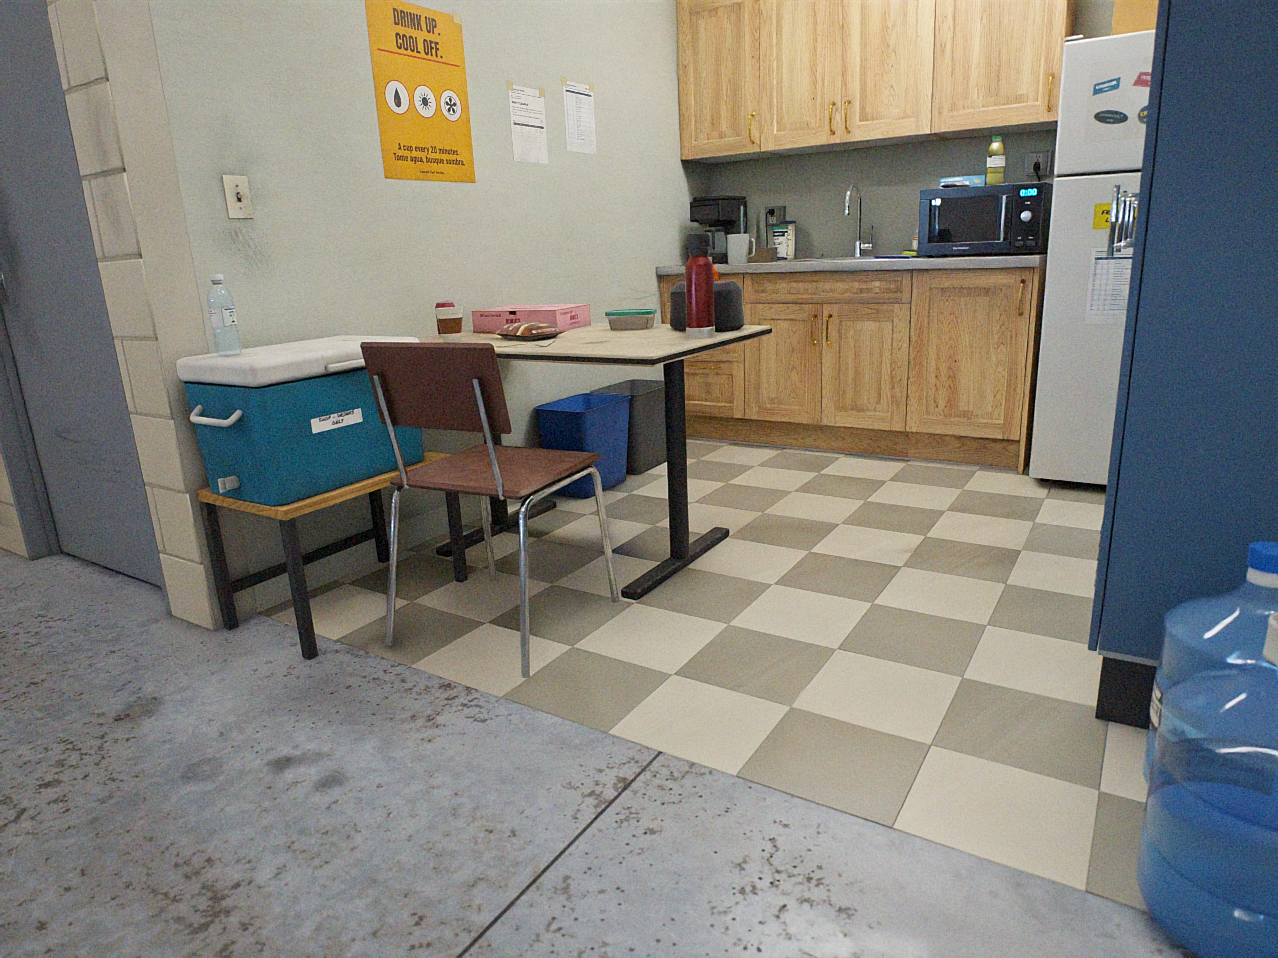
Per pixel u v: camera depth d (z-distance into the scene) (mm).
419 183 2771
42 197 2437
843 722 1739
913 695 1828
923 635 2100
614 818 1483
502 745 1721
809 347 3809
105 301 2185
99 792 1616
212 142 2159
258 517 2398
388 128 2635
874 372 3673
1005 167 3689
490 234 3088
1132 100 2772
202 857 1425
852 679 1908
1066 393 3118
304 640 2114
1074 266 2996
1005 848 1357
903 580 2442
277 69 2290
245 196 2250
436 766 1659
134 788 1625
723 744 1683
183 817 1533
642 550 2787
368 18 2523
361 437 2216
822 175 4147
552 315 2769
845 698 1830
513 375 3288
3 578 2805
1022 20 3232
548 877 1348
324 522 2597
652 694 1886
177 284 2124
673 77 4055
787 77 3794
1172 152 1395
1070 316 3045
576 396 3624
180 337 2147
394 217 2698
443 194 2868
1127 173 2837
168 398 2138
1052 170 3591
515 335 2572
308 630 2114
